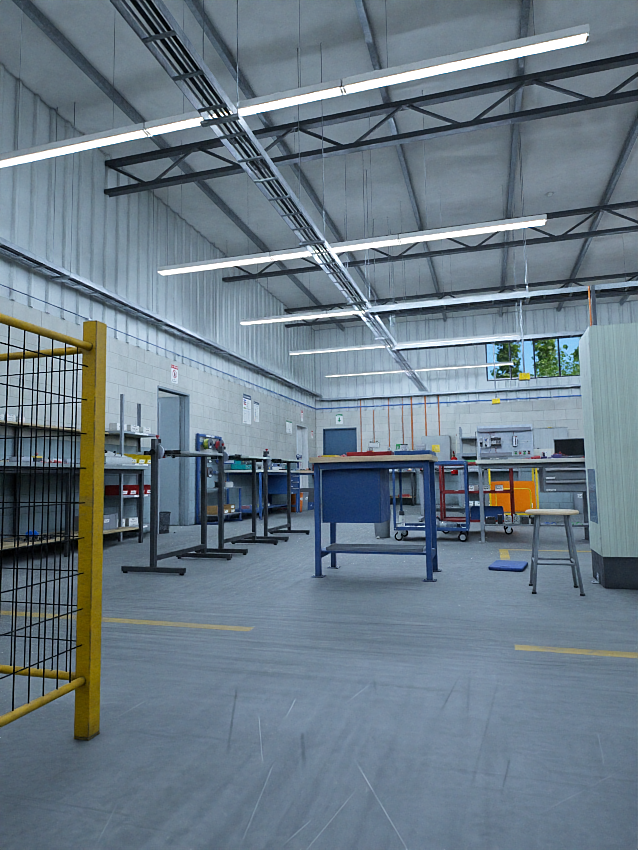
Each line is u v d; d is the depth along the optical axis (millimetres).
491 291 13382
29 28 5446
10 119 6021
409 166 7955
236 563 4983
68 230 6807
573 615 2965
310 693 1938
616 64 5809
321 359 16464
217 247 10630
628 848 1112
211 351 10234
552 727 1650
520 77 6038
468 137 7295
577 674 2086
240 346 11459
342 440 16225
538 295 6996
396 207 9157
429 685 1997
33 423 6158
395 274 12174
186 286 9494
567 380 14528
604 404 3744
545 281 12746
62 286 6657
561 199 8969
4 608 3322
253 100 3995
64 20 5357
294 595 3576
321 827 1192
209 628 2806
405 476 15518
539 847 1118
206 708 1823
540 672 2113
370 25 5458
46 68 5975
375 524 6972
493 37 5639
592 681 2013
